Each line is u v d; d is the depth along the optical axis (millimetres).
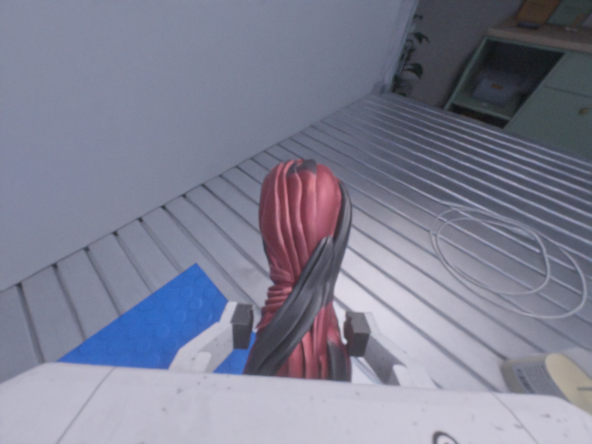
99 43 295
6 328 336
